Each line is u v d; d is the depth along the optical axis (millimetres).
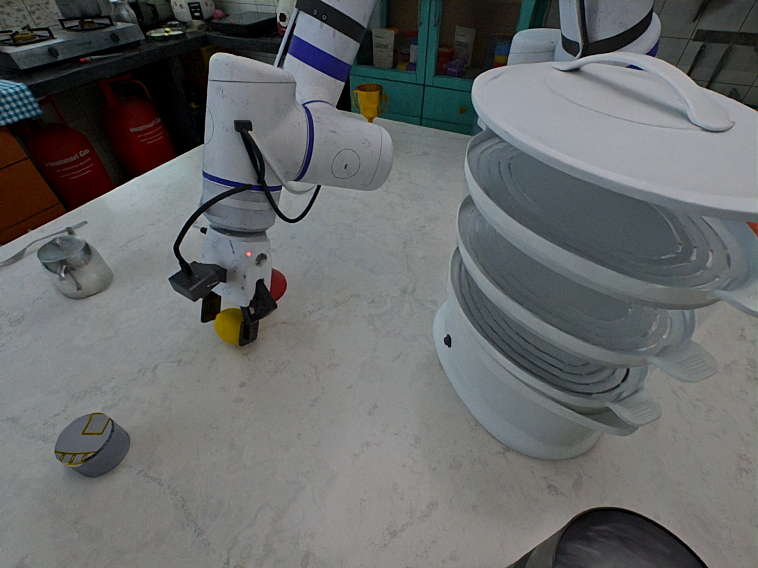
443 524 412
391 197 894
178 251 449
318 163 485
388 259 732
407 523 413
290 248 761
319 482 445
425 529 409
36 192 1696
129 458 468
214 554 396
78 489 443
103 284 679
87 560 394
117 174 2537
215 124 425
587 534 291
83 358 576
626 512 247
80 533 411
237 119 417
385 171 543
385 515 419
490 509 422
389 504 427
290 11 1950
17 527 416
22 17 1885
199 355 577
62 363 570
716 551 391
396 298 657
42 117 2082
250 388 535
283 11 1961
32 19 1920
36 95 1572
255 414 507
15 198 1635
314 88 564
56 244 622
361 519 417
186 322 625
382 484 442
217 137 428
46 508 429
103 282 679
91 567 389
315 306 646
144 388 538
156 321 627
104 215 857
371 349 581
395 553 394
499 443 475
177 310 644
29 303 661
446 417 500
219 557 394
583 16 554
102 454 435
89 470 437
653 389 525
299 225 818
